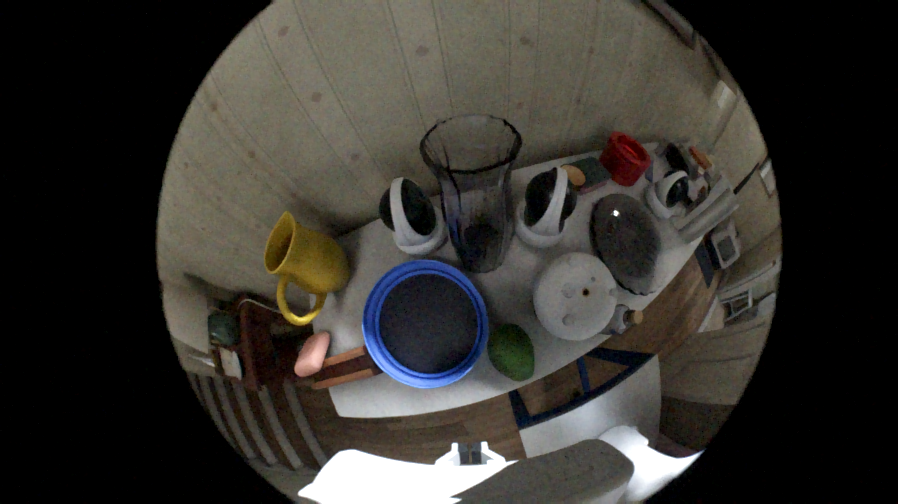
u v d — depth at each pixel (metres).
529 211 0.237
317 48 0.074
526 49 0.153
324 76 0.109
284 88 0.089
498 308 0.263
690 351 0.508
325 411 0.755
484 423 0.749
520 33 0.130
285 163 0.168
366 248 0.320
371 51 0.111
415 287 0.281
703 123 0.312
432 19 0.098
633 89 0.215
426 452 0.665
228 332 0.196
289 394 0.704
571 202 0.199
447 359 0.237
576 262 0.154
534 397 0.788
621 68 0.171
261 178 0.157
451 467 0.068
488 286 0.276
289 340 0.826
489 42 0.140
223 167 0.089
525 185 0.341
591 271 0.151
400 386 0.225
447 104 0.211
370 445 0.665
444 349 0.242
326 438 0.637
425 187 0.343
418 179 0.318
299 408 0.701
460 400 0.213
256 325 0.329
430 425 0.756
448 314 0.261
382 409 0.207
